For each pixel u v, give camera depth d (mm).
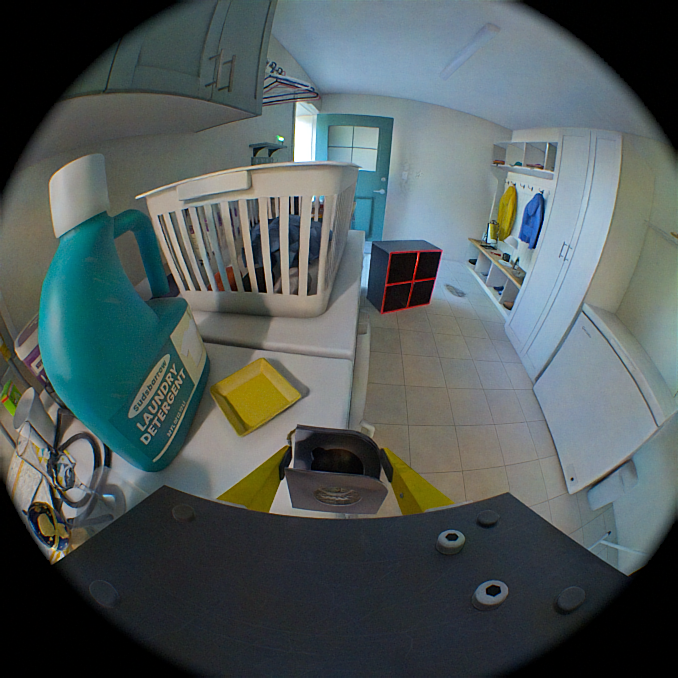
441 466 1110
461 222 3104
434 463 1126
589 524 566
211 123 527
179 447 199
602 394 766
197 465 195
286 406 248
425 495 80
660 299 518
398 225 3276
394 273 2181
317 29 564
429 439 1246
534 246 2067
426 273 2252
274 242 476
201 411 249
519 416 1339
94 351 99
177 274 348
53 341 67
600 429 718
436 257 2100
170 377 194
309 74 1382
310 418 261
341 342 365
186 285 414
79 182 59
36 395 103
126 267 501
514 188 2278
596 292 967
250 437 233
